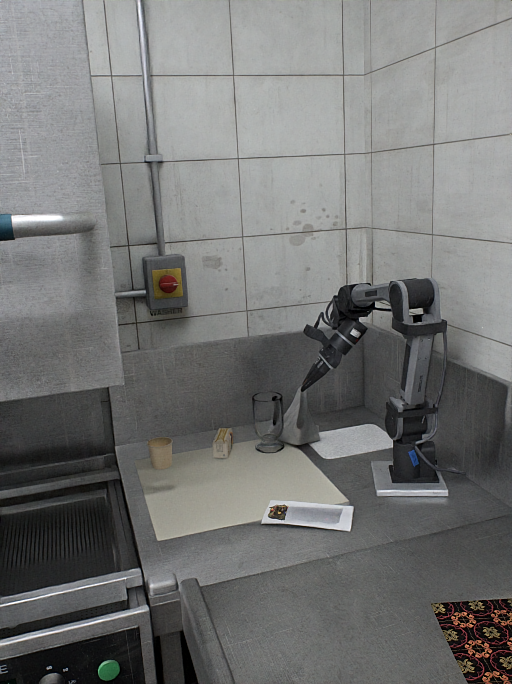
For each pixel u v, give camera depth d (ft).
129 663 3.374
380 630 3.098
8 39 2.551
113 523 4.754
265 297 5.695
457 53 4.251
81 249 2.812
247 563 3.702
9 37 2.550
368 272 5.890
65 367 2.905
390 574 3.529
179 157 5.203
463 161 4.330
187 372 5.548
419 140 4.813
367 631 3.095
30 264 2.763
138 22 4.827
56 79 2.634
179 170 5.226
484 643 2.968
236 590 3.461
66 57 2.627
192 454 5.237
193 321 5.545
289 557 3.739
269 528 4.064
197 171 5.271
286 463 4.978
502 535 3.849
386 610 3.238
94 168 2.754
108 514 4.983
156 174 5.099
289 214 5.591
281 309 5.767
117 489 4.919
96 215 2.800
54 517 4.986
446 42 4.350
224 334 5.656
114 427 5.461
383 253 5.569
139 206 5.194
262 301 5.695
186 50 5.038
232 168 5.353
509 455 4.114
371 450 5.117
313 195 5.619
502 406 4.122
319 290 5.838
